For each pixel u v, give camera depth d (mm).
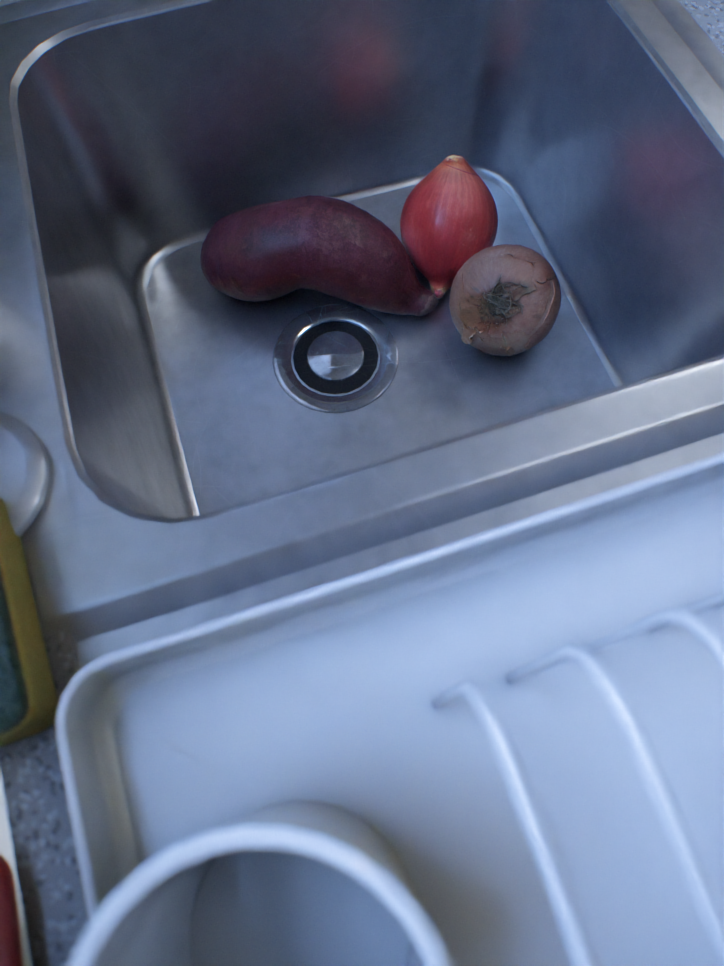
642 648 243
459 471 269
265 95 443
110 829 219
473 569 254
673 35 362
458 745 232
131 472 346
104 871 205
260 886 212
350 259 442
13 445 266
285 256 440
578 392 475
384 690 239
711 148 338
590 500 237
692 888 132
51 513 264
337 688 240
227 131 458
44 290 306
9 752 234
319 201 443
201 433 466
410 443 462
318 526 261
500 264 429
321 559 262
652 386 282
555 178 484
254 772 230
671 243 388
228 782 229
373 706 237
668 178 375
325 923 208
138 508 330
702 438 279
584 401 280
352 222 440
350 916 208
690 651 243
